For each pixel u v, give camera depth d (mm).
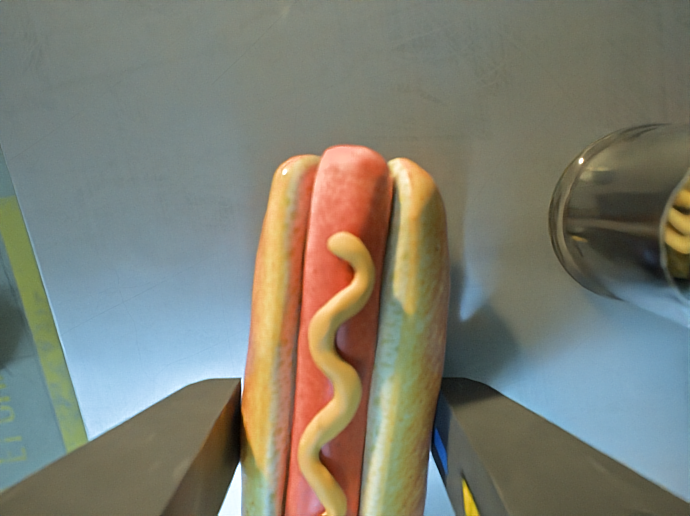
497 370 145
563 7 125
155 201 150
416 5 129
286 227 100
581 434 145
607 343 139
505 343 143
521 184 134
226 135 143
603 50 125
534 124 131
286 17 134
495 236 138
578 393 143
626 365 139
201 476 94
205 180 146
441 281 107
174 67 141
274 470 112
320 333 95
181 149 146
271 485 112
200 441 95
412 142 136
